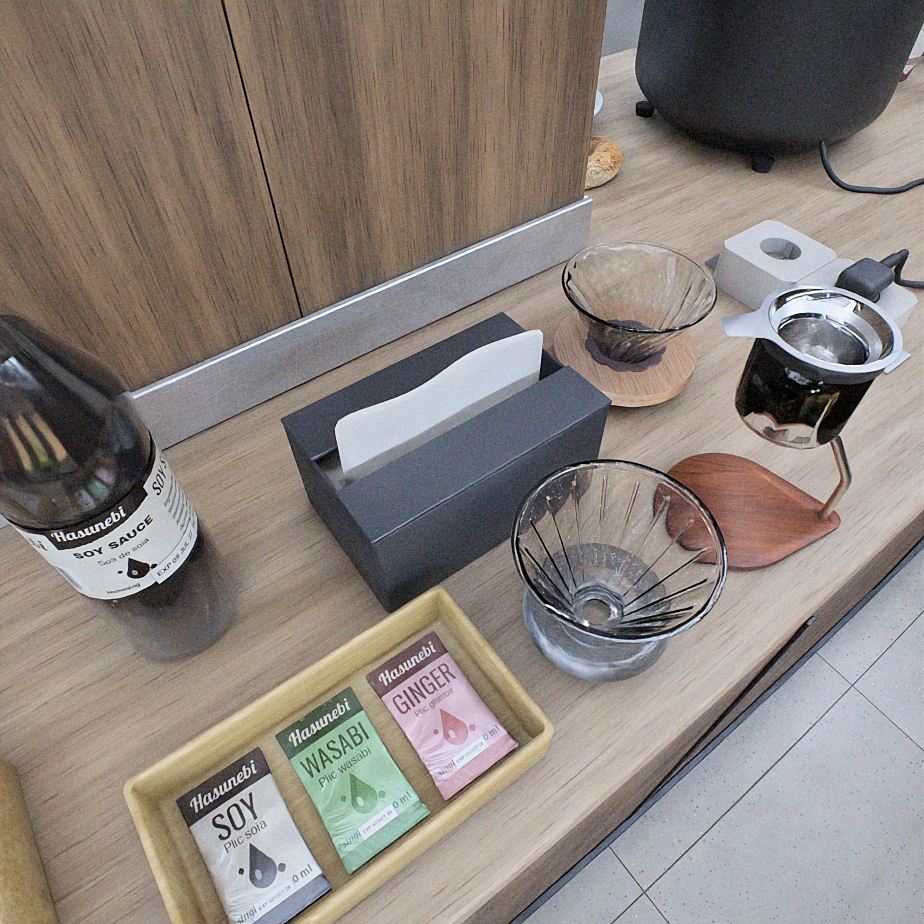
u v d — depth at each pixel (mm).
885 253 676
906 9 650
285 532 467
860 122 744
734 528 454
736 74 710
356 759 354
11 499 271
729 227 710
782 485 476
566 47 511
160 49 350
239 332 500
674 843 1125
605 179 760
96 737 376
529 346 423
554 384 429
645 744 369
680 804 1165
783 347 326
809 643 934
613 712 381
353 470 400
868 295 543
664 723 376
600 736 372
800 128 733
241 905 311
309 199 464
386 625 378
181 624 380
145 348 461
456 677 384
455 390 411
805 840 1120
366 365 577
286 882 316
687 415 531
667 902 1068
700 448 509
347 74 422
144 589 343
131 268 419
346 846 328
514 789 355
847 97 709
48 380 258
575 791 354
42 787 358
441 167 515
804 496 470
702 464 491
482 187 553
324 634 416
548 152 572
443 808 345
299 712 379
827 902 1058
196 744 336
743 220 719
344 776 349
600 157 749
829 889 1070
